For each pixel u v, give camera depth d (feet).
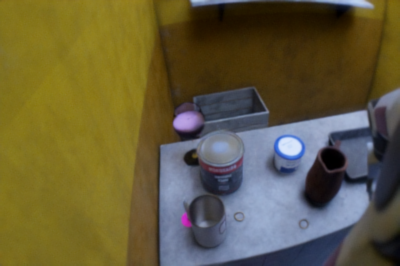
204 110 6.257
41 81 0.771
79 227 0.900
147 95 2.963
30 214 0.594
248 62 5.732
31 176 0.647
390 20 4.606
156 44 4.385
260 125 5.411
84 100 1.173
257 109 6.004
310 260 2.928
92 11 1.328
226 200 2.521
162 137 3.705
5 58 0.542
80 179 1.011
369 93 6.615
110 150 1.474
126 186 1.669
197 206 2.141
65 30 0.974
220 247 2.123
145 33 3.294
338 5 4.705
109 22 1.681
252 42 5.393
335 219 2.092
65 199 0.843
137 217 1.779
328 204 2.246
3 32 0.517
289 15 4.967
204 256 2.071
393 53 4.909
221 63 5.696
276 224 2.210
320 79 6.190
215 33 5.189
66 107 0.969
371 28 5.110
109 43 1.663
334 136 2.835
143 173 2.223
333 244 2.634
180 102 6.305
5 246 0.430
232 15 4.934
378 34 5.220
